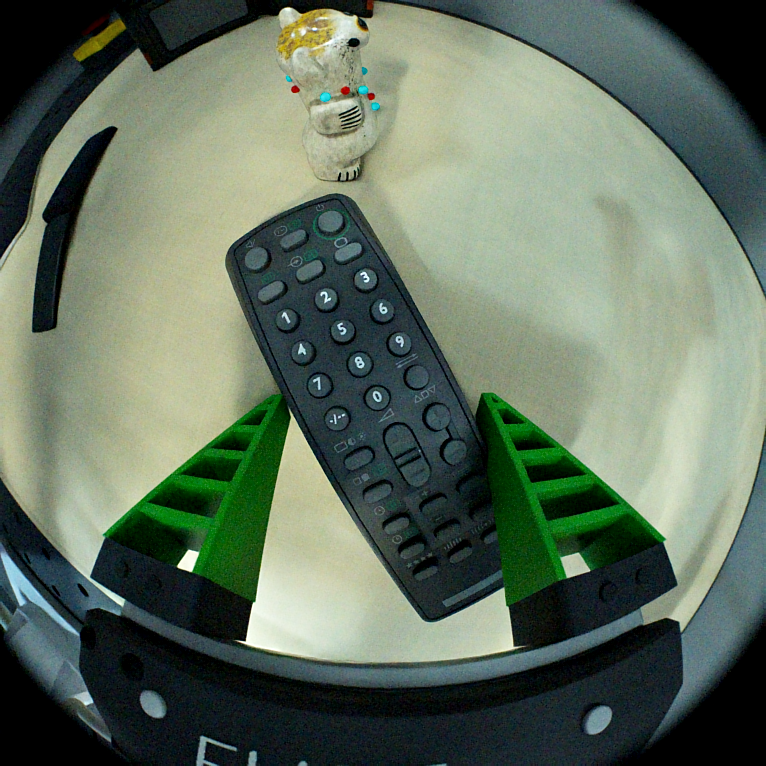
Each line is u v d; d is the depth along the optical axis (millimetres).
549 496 59
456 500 85
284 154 106
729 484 134
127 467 102
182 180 103
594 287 116
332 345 84
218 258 105
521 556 55
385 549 84
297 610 108
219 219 105
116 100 94
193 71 99
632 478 119
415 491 85
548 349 114
